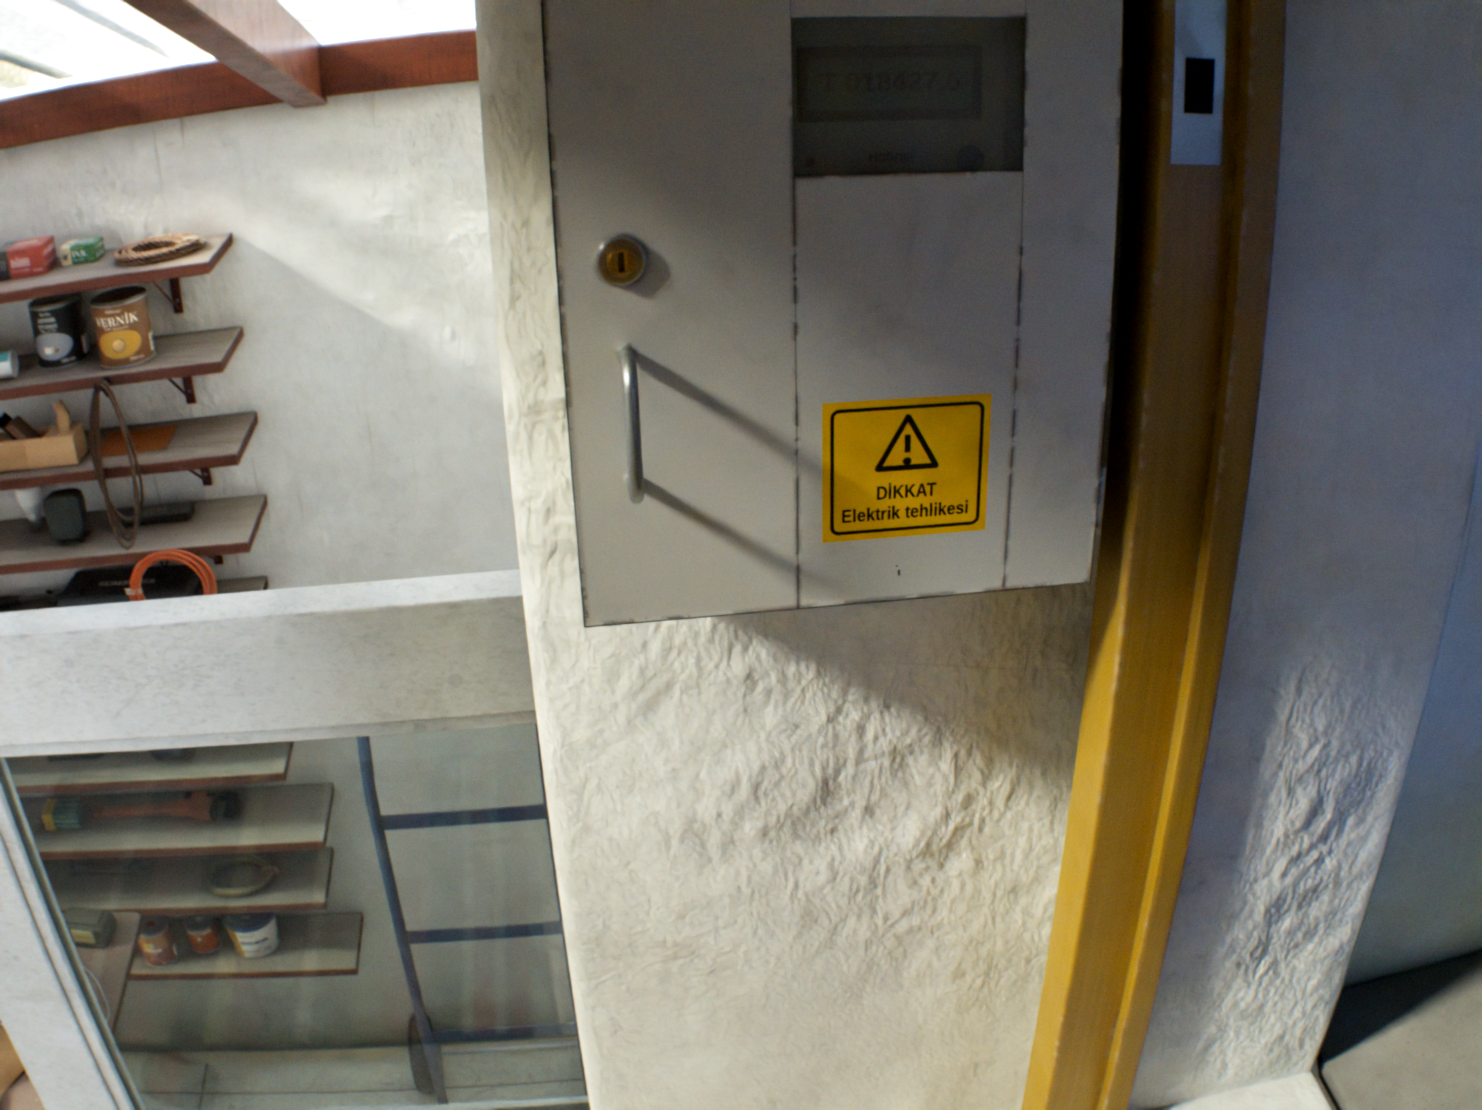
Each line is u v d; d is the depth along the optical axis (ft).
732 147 2.068
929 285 2.206
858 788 3.048
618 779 2.952
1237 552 2.443
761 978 3.271
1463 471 2.493
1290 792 2.793
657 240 2.119
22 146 7.243
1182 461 2.389
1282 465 2.431
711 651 2.840
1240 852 2.849
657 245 2.123
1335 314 2.308
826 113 2.189
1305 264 2.258
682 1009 3.285
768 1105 3.491
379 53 7.209
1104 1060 3.084
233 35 5.135
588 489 2.290
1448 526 2.546
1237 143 2.131
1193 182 2.160
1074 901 2.879
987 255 2.194
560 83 1.990
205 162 7.491
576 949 3.176
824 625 2.849
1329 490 2.469
